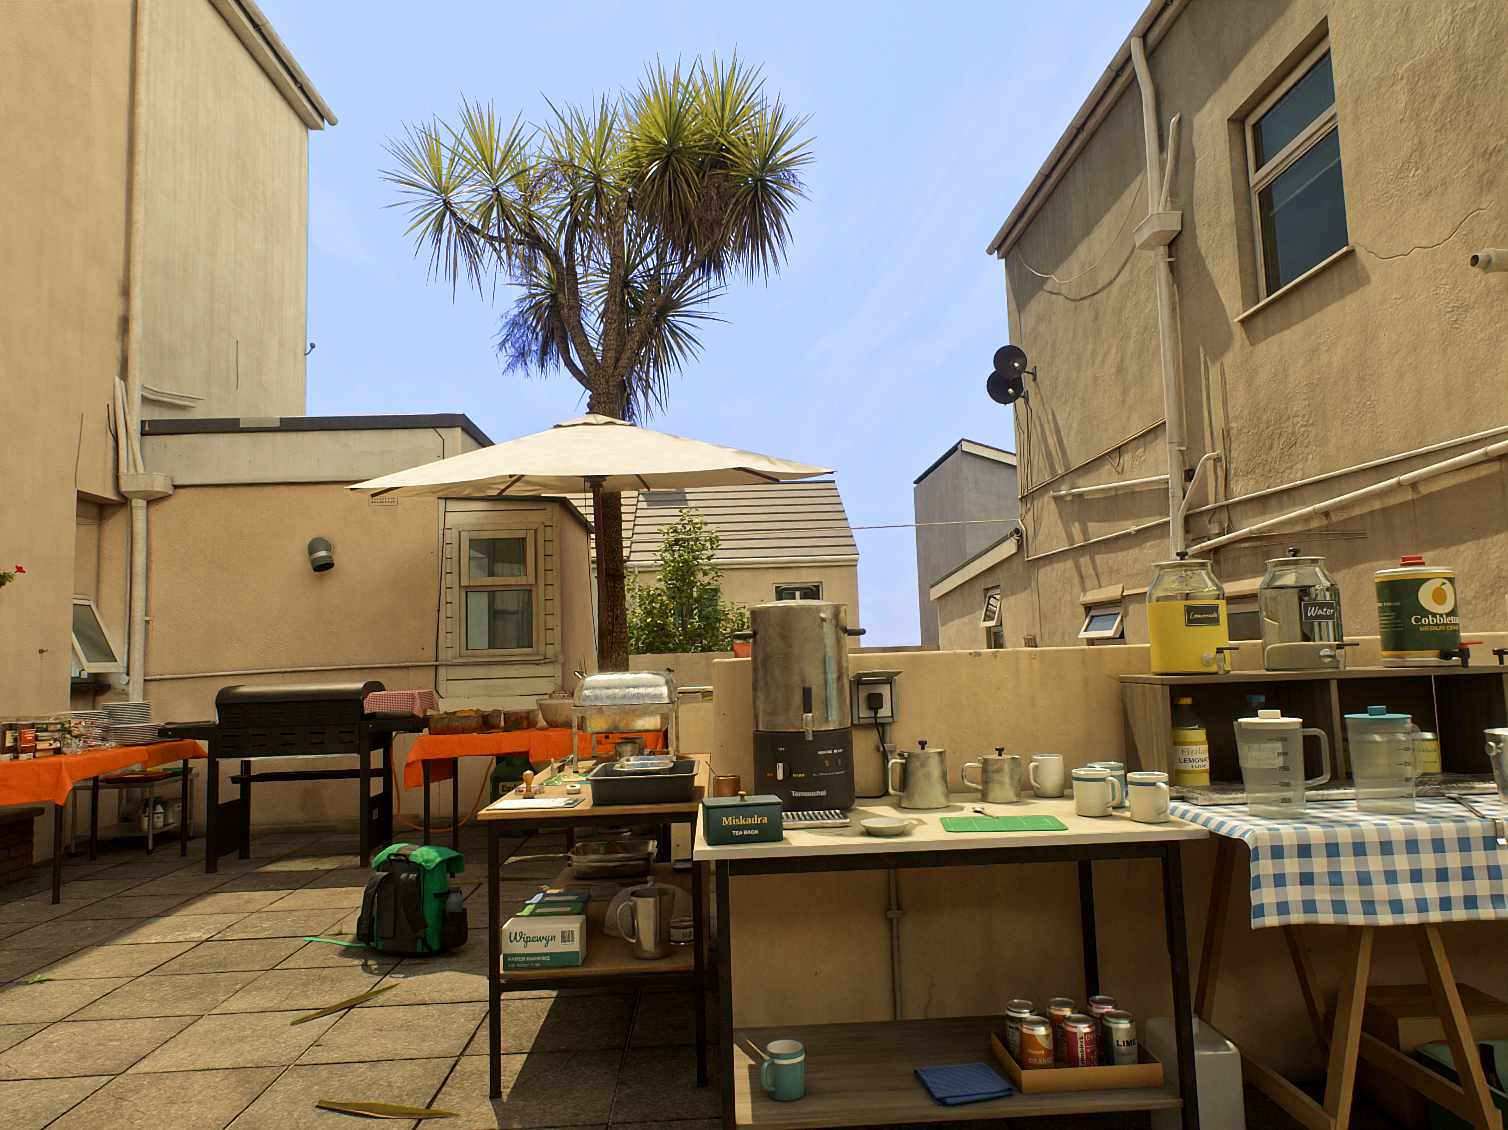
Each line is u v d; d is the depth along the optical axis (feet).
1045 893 8.334
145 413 24.253
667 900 8.924
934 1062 7.092
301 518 23.615
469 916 14.558
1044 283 35.368
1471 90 15.524
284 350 32.330
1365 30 17.957
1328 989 8.355
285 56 31.215
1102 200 30.003
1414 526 17.086
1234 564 23.019
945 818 7.018
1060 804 7.528
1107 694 8.516
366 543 23.624
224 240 28.501
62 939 14.063
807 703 7.155
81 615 22.209
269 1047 9.733
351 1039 9.869
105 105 22.986
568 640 24.888
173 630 23.234
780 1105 6.495
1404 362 17.196
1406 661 7.808
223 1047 9.776
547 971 8.601
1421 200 16.687
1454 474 16.120
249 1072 9.128
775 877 8.249
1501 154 14.987
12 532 19.527
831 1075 6.931
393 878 12.668
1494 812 6.373
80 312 21.847
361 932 12.572
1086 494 31.990
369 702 18.922
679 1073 8.782
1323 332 19.460
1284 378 20.816
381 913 12.629
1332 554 19.364
